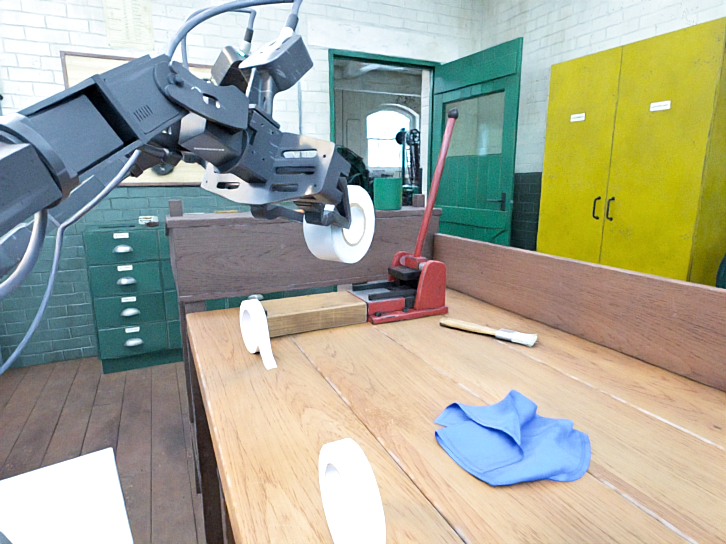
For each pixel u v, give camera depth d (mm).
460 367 744
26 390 2483
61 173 211
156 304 2707
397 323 967
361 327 942
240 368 742
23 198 195
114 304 2608
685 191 2035
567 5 2996
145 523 1527
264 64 345
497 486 459
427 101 3890
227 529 1070
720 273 1659
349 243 461
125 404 2327
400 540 391
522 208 3533
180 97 276
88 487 740
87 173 229
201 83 295
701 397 641
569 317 894
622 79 2254
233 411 606
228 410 609
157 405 2316
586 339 863
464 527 405
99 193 550
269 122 357
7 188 188
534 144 3363
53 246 2741
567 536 395
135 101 254
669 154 2083
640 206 2230
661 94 2091
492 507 430
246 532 400
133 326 2675
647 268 2228
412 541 390
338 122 12368
